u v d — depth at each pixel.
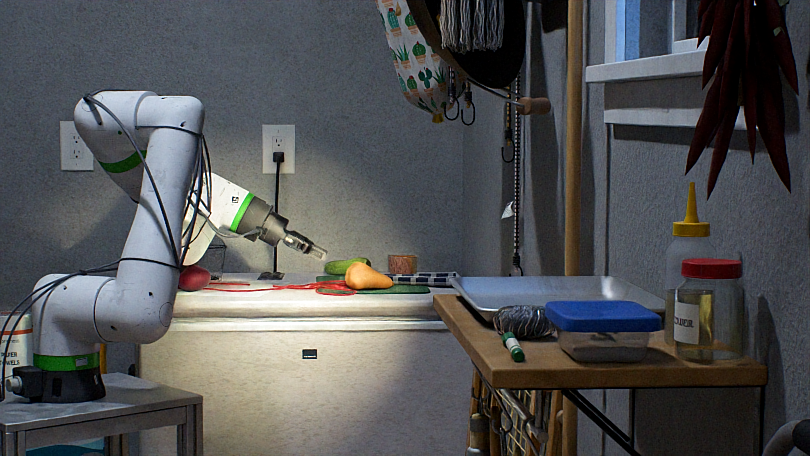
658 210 1.859
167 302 2.843
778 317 1.402
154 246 2.845
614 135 2.109
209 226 3.351
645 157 1.926
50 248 3.867
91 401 2.901
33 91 3.831
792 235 1.363
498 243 3.276
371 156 3.914
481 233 3.564
